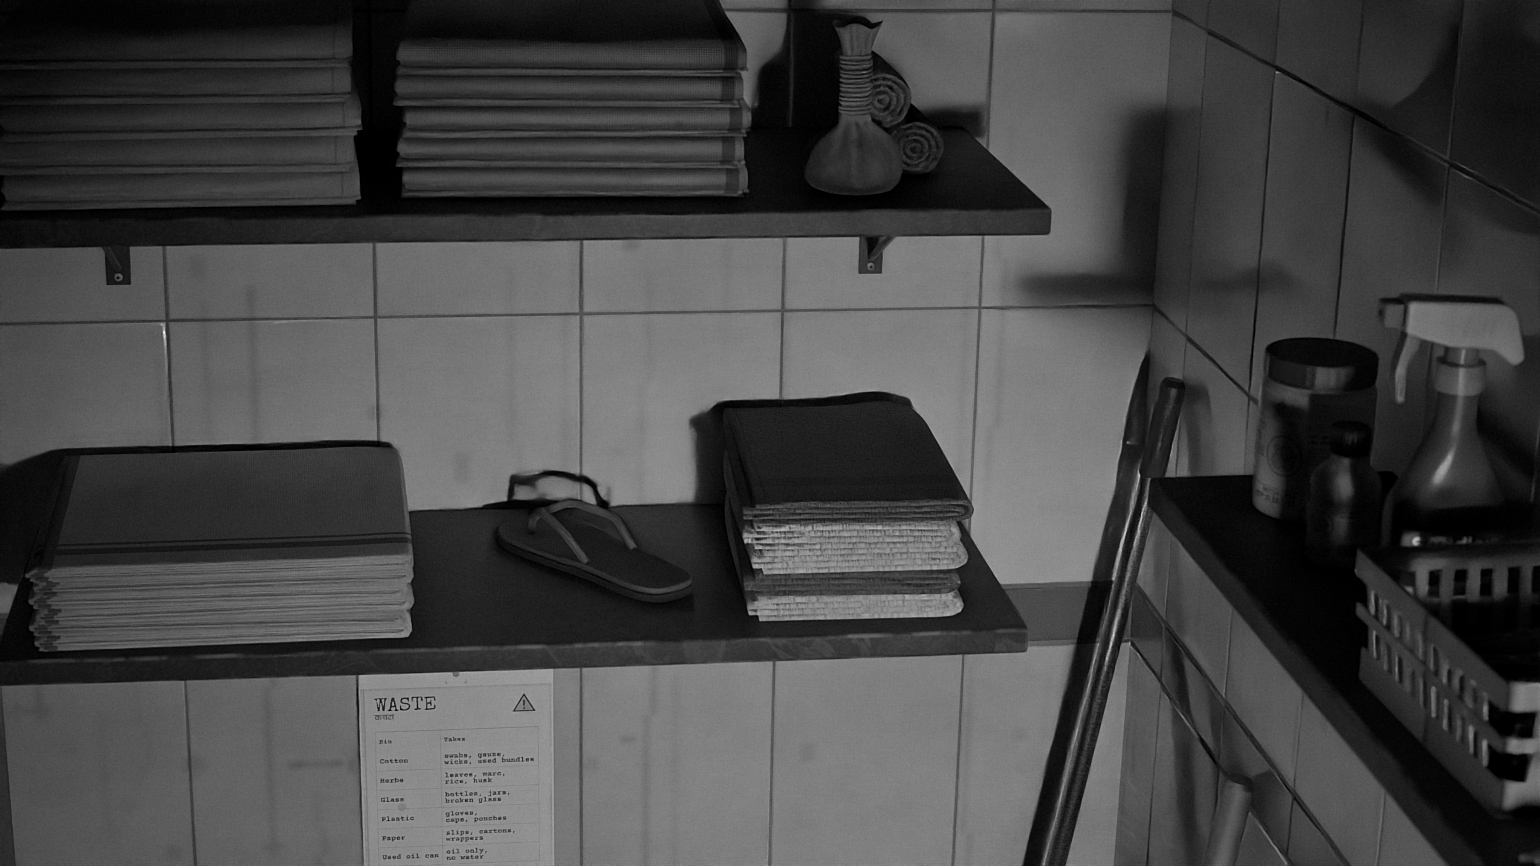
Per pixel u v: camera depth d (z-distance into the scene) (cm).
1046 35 263.0
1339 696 164.2
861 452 253.2
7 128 217.4
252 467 255.9
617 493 271.0
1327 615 177.2
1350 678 166.8
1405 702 159.7
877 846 287.7
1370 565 162.7
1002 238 268.7
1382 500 200.2
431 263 260.9
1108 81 265.3
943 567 242.3
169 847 275.8
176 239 219.2
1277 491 194.4
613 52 224.7
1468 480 171.6
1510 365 185.5
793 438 256.9
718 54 225.6
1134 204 269.7
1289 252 231.1
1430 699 155.7
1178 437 265.6
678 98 226.5
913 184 237.3
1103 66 264.8
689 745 280.8
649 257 264.0
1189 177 259.7
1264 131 236.9
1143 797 280.5
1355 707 162.4
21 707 268.7
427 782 276.4
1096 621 283.3
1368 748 158.9
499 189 227.5
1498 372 187.6
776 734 281.9
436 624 238.9
